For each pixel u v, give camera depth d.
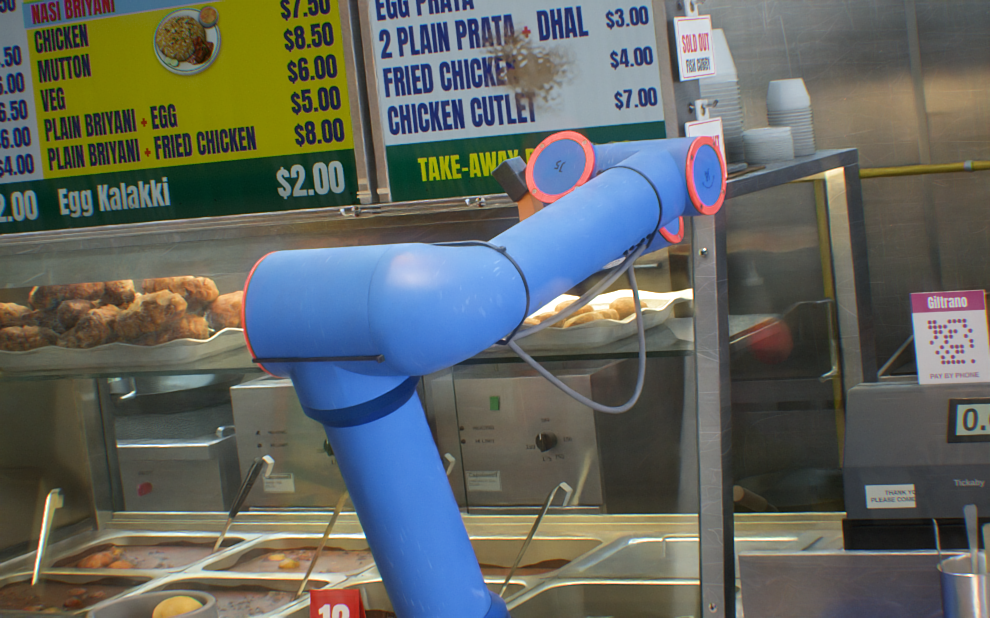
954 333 2.886
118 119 3.053
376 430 2.037
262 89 2.940
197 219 3.009
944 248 5.191
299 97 2.916
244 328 2.022
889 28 5.171
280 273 2.013
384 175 2.872
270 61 2.928
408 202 2.857
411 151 2.853
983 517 2.837
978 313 2.866
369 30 2.851
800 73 5.288
